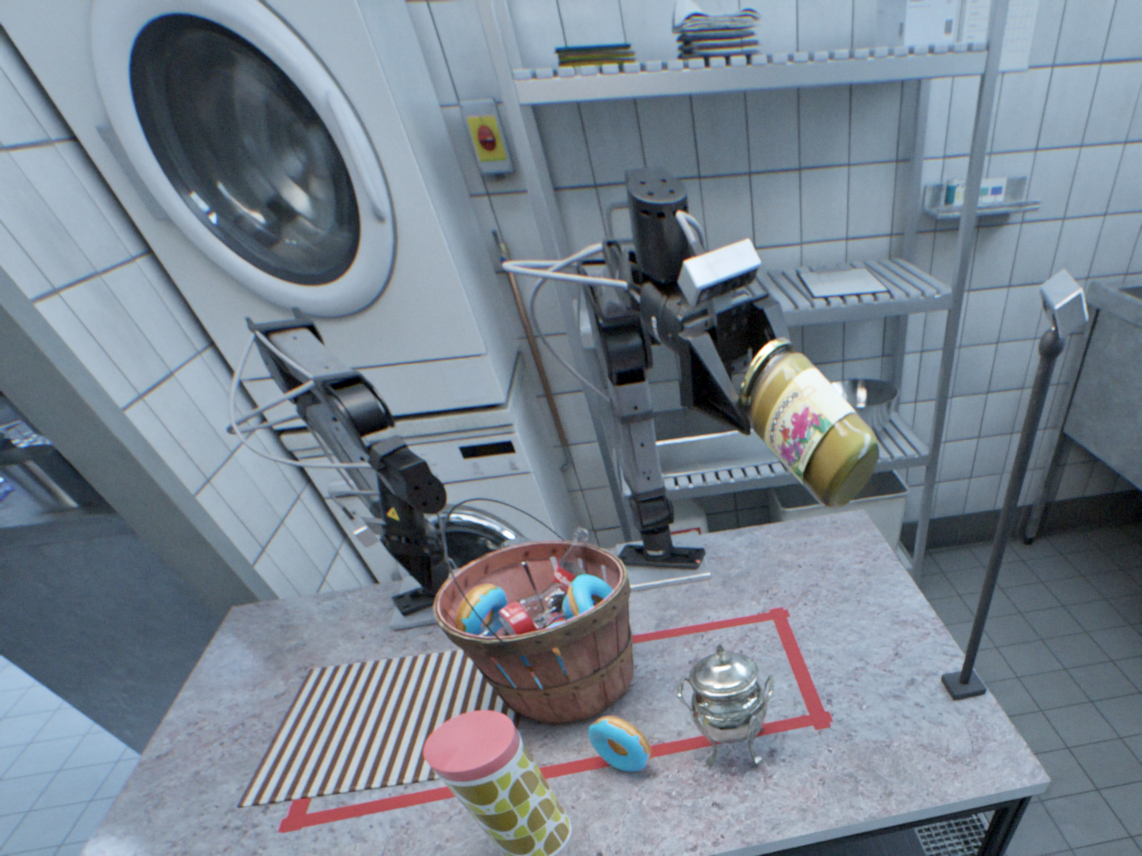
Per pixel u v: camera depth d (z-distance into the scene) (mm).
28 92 1024
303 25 1039
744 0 1433
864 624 1096
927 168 1730
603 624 828
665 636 1096
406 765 910
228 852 824
